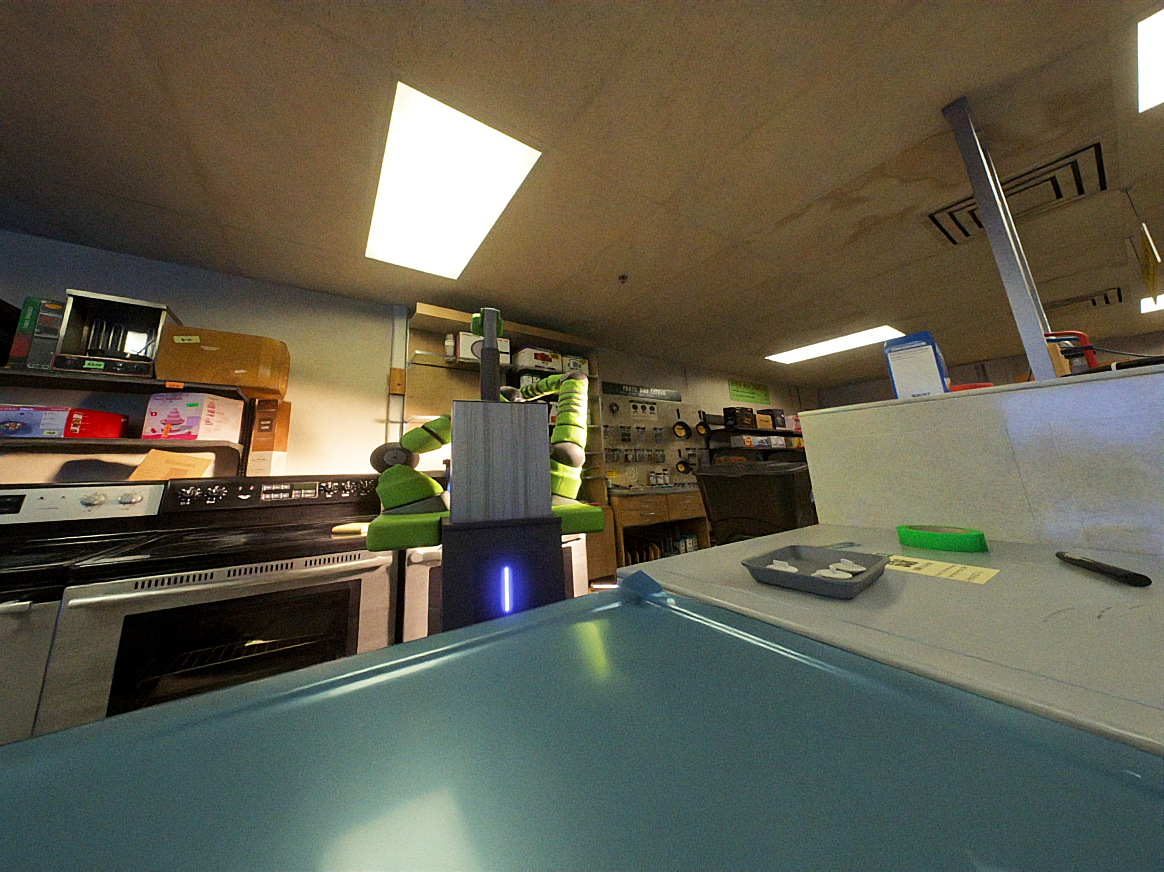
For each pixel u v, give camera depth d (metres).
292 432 2.308
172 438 1.751
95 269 1.987
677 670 0.278
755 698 0.242
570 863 0.144
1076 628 0.323
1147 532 0.571
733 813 0.163
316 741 0.213
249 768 0.195
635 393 3.990
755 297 2.806
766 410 4.758
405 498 0.883
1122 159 1.580
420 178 1.596
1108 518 0.600
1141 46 1.152
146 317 1.893
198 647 1.343
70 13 0.998
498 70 1.168
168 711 0.236
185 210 1.743
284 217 1.807
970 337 3.857
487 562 0.707
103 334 1.811
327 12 1.010
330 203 1.721
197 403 1.794
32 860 0.150
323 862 0.147
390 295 2.626
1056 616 0.348
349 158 1.479
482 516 0.739
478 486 0.748
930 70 1.201
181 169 1.511
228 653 1.297
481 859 0.146
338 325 2.571
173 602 0.970
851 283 2.624
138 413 1.966
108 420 1.724
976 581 0.452
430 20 1.034
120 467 1.892
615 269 2.358
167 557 0.976
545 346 3.223
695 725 0.218
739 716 0.225
